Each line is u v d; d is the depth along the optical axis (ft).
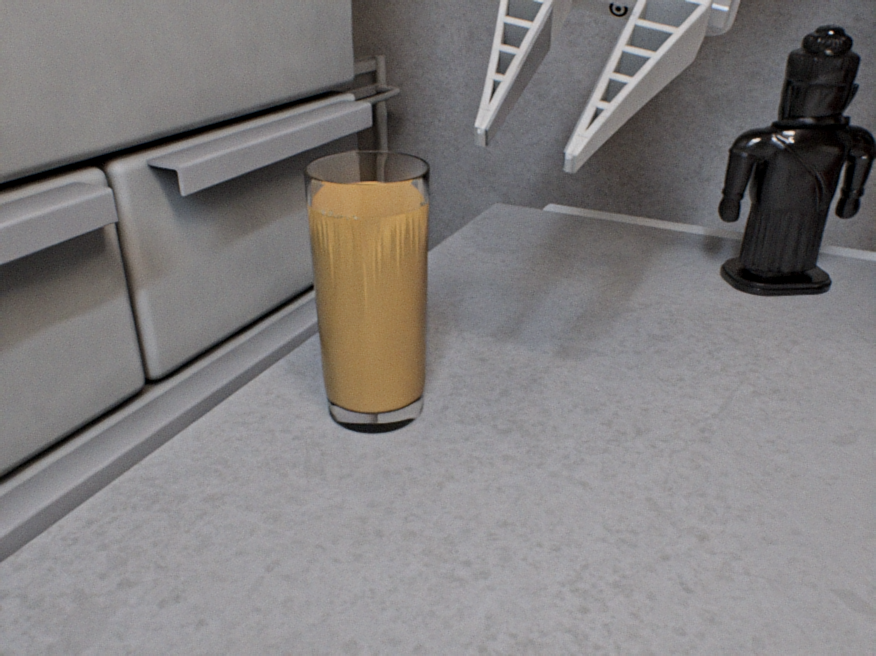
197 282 2.192
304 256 2.632
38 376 1.787
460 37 4.147
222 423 1.504
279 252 2.503
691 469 1.384
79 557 1.181
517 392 1.612
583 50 3.882
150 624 1.068
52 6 1.625
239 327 2.407
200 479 1.350
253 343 2.428
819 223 2.014
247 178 2.288
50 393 1.826
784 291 2.038
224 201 2.221
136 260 1.982
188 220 2.109
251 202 2.327
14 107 1.598
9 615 1.080
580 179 4.161
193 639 1.046
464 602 1.106
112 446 1.940
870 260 2.276
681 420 1.523
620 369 1.699
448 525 1.249
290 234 2.535
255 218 2.360
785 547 1.209
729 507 1.293
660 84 1.011
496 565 1.171
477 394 1.604
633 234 2.461
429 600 1.109
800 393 1.615
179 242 2.097
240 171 2.089
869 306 1.994
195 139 2.093
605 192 4.126
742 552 1.199
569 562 1.178
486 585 1.135
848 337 1.840
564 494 1.320
